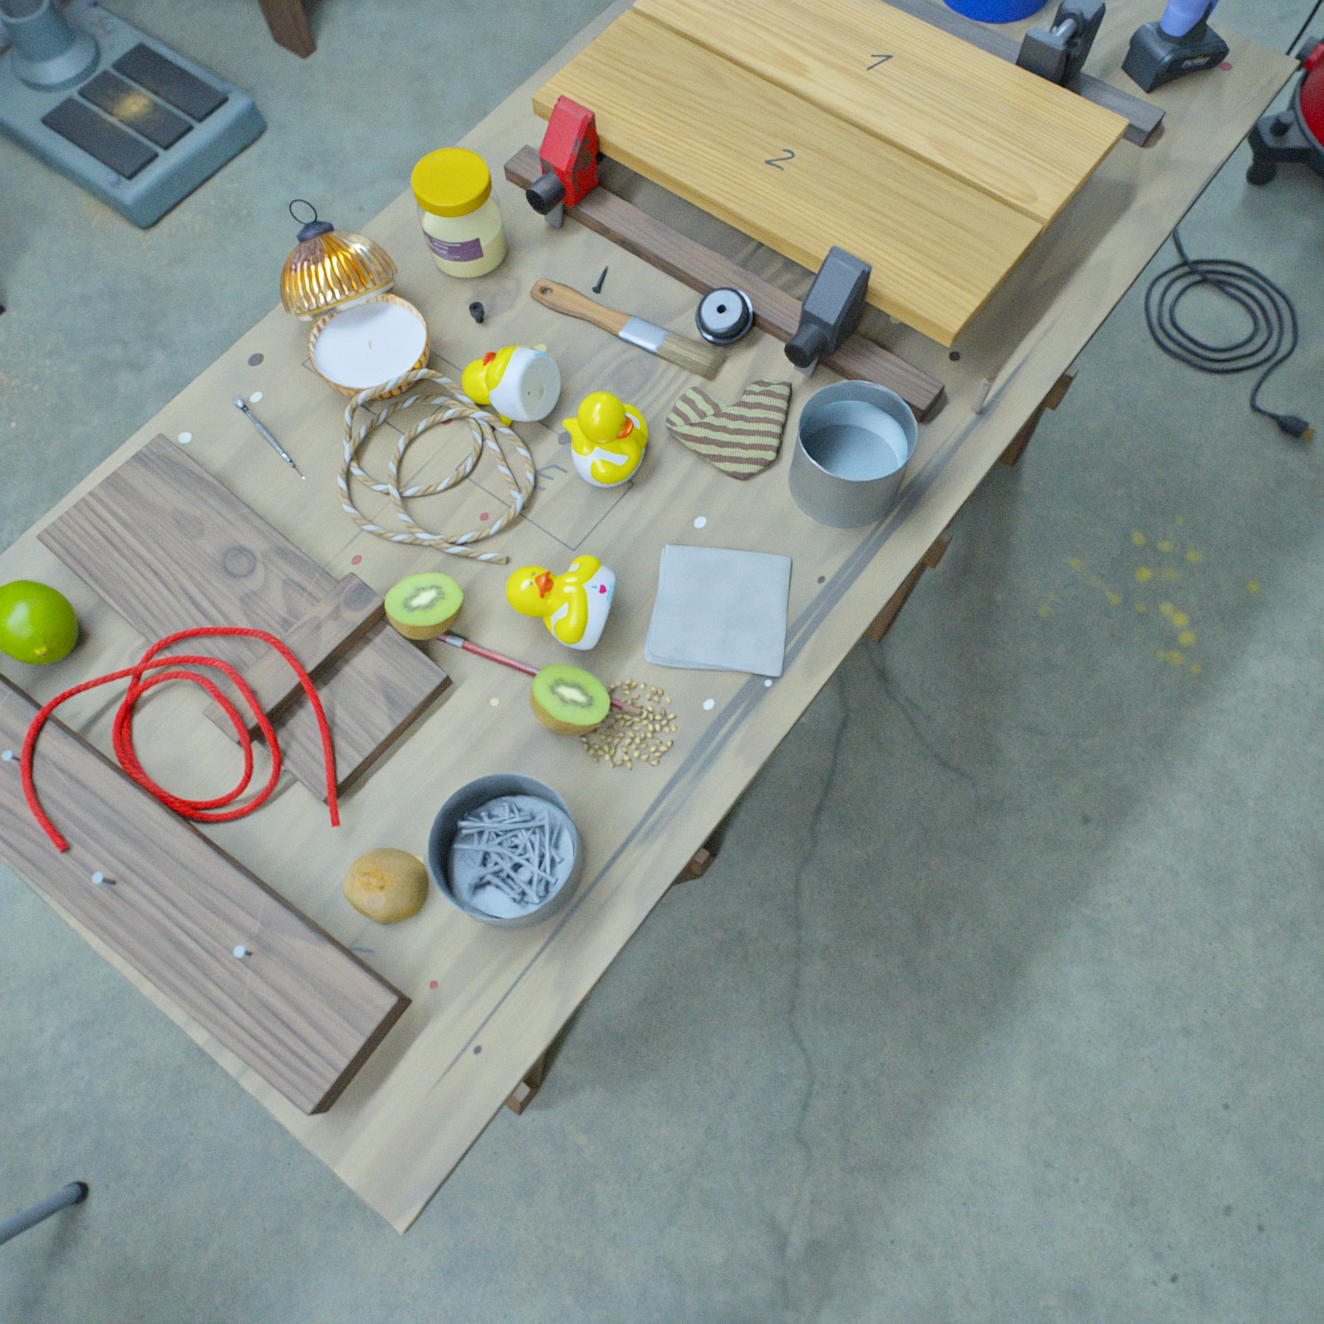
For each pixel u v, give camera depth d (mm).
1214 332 1781
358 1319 1279
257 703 741
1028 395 874
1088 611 1598
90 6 2017
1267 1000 1387
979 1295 1272
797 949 1426
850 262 809
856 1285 1279
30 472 1736
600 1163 1335
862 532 831
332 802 737
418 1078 691
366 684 773
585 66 929
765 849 1477
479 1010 705
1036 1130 1337
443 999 709
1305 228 1857
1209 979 1398
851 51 929
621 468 824
